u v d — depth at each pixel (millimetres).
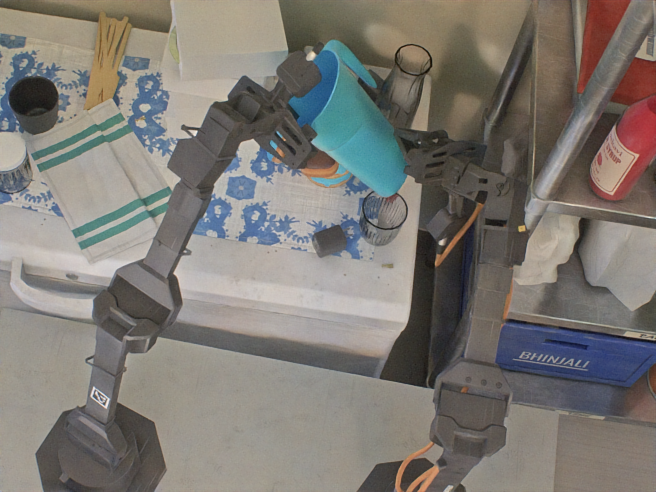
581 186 1728
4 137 1862
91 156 1962
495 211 1475
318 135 1592
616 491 2668
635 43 1354
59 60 2057
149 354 1911
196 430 1857
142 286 1496
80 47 2075
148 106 2030
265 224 1942
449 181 1546
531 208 1735
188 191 1425
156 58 2083
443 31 2122
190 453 1838
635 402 2542
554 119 1782
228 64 1785
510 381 2534
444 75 2246
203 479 1820
